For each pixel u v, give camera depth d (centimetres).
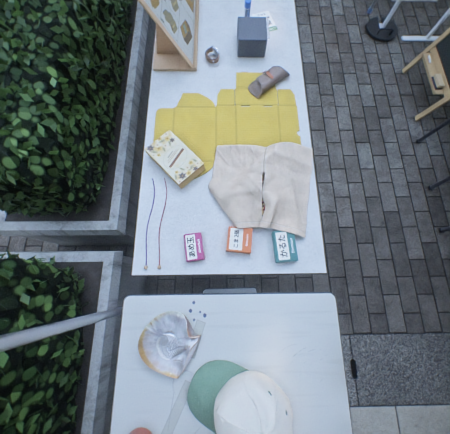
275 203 72.8
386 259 145.7
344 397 61.6
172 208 79.0
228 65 95.9
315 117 172.6
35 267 68.7
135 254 74.7
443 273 143.7
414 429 121.9
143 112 136.5
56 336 74.9
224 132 87.0
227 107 90.0
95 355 88.0
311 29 196.2
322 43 192.1
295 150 83.6
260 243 76.3
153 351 62.1
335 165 162.3
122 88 120.7
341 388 62.2
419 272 143.6
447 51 155.5
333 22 198.7
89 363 87.0
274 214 74.1
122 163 109.6
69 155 80.5
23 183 72.2
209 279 140.7
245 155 83.6
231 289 131.6
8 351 57.0
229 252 75.4
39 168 70.3
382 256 145.8
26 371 62.8
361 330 134.3
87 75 84.5
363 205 154.7
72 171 82.1
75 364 82.7
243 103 90.6
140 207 79.0
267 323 66.2
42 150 70.2
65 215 102.1
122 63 123.2
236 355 63.9
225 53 97.5
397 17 201.4
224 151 83.5
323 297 68.3
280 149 81.2
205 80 93.6
